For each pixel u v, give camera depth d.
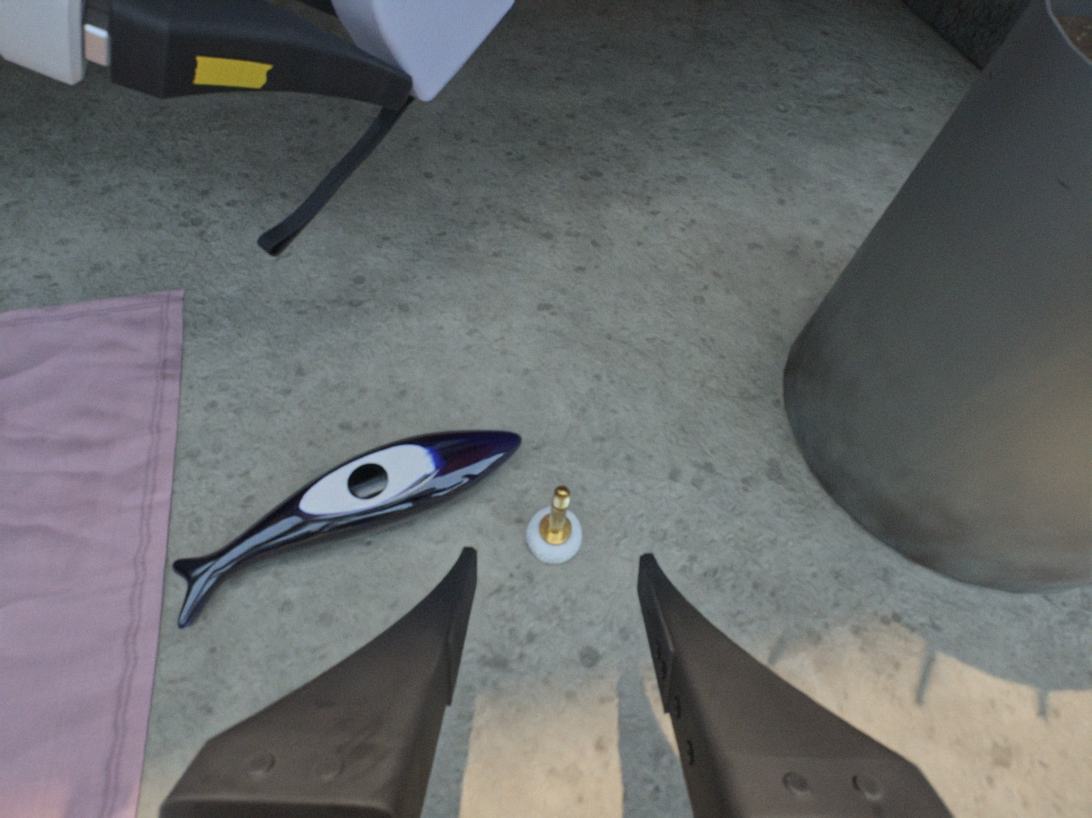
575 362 0.285
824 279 0.328
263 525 0.211
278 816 0.091
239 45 0.167
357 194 0.347
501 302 0.305
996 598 0.230
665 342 0.295
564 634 0.214
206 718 0.193
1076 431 0.155
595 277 0.319
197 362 0.273
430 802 0.183
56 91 0.390
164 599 0.213
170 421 0.253
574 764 0.191
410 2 0.200
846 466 0.234
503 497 0.243
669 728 0.198
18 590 0.211
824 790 0.095
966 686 0.211
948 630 0.222
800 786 0.095
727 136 0.404
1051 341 0.149
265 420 0.257
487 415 0.265
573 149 0.385
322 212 0.336
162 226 0.323
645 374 0.283
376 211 0.340
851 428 0.225
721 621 0.219
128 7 0.143
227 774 0.094
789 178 0.380
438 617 0.139
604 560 0.230
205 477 0.241
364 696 0.112
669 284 0.319
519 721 0.197
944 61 0.485
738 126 0.412
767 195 0.369
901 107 0.439
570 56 0.455
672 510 0.244
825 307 0.252
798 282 0.326
